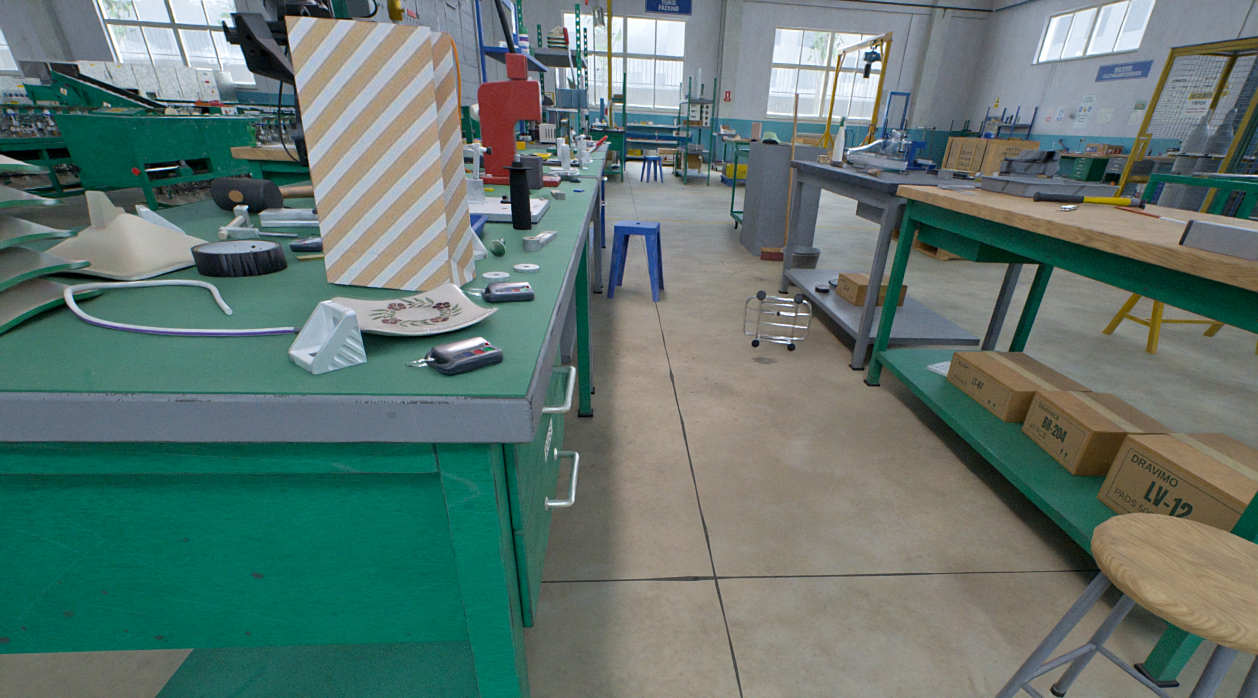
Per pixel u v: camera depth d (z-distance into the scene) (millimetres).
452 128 618
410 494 540
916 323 3086
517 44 4570
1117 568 852
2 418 393
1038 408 1911
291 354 446
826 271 4124
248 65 670
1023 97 15218
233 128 5451
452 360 443
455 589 602
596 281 3926
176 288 609
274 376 426
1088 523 1529
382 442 428
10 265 494
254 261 662
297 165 2469
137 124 4355
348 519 548
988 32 16643
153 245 667
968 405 2169
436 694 988
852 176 2834
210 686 981
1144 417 1772
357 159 589
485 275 701
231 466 460
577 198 1455
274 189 1025
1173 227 1524
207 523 538
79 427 401
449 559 582
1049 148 14309
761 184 5101
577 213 1227
